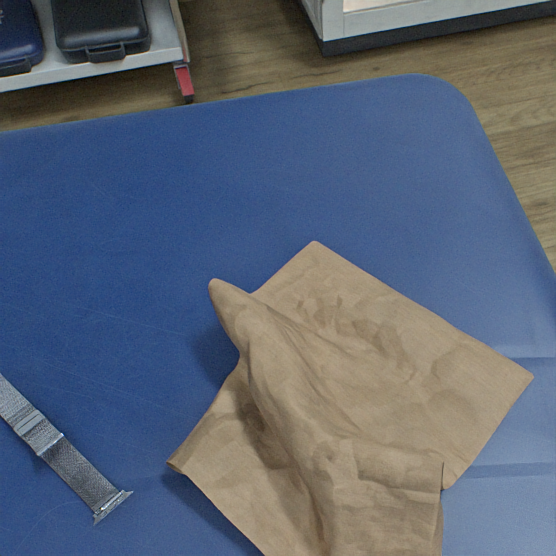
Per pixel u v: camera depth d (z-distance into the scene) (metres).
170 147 0.595
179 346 0.497
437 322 0.501
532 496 0.453
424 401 0.481
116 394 0.476
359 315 0.498
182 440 0.462
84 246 0.538
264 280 0.529
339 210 0.566
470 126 0.629
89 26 1.441
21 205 0.556
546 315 0.526
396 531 0.394
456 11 1.636
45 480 0.444
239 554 0.426
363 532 0.395
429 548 0.396
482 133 0.637
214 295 0.443
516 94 1.669
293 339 0.459
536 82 1.693
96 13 1.458
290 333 0.460
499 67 1.715
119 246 0.540
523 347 0.510
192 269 0.531
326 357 0.478
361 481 0.373
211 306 0.515
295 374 0.412
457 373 0.479
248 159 0.591
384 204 0.572
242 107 0.623
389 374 0.490
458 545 0.434
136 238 0.544
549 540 0.439
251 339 0.423
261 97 0.633
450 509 0.445
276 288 0.519
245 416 0.454
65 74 1.454
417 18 1.617
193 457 0.426
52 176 0.573
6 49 1.428
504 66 1.717
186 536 0.430
